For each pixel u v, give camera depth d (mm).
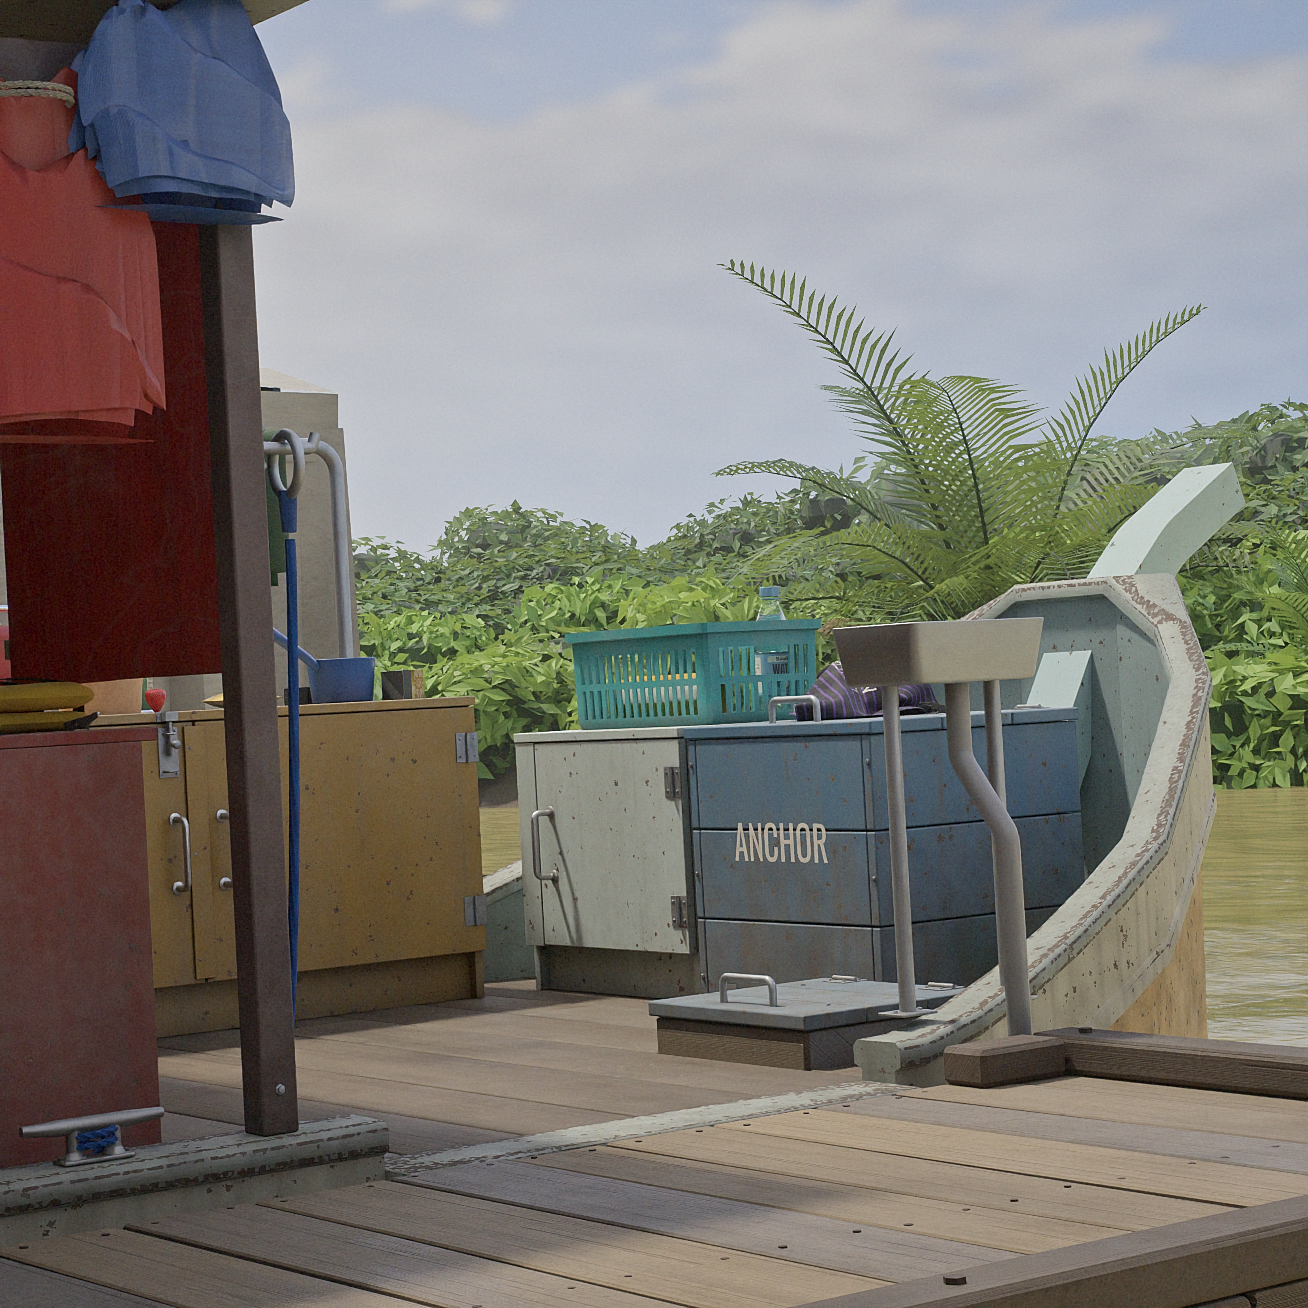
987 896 4394
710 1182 2980
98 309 2955
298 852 3181
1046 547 27757
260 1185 3086
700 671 4762
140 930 3254
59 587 3647
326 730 4769
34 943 3178
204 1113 3695
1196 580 27572
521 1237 2722
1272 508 31619
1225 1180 2826
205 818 4623
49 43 3014
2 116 2929
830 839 4349
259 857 3114
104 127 2961
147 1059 3252
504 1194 2964
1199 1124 3177
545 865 4971
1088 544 26677
